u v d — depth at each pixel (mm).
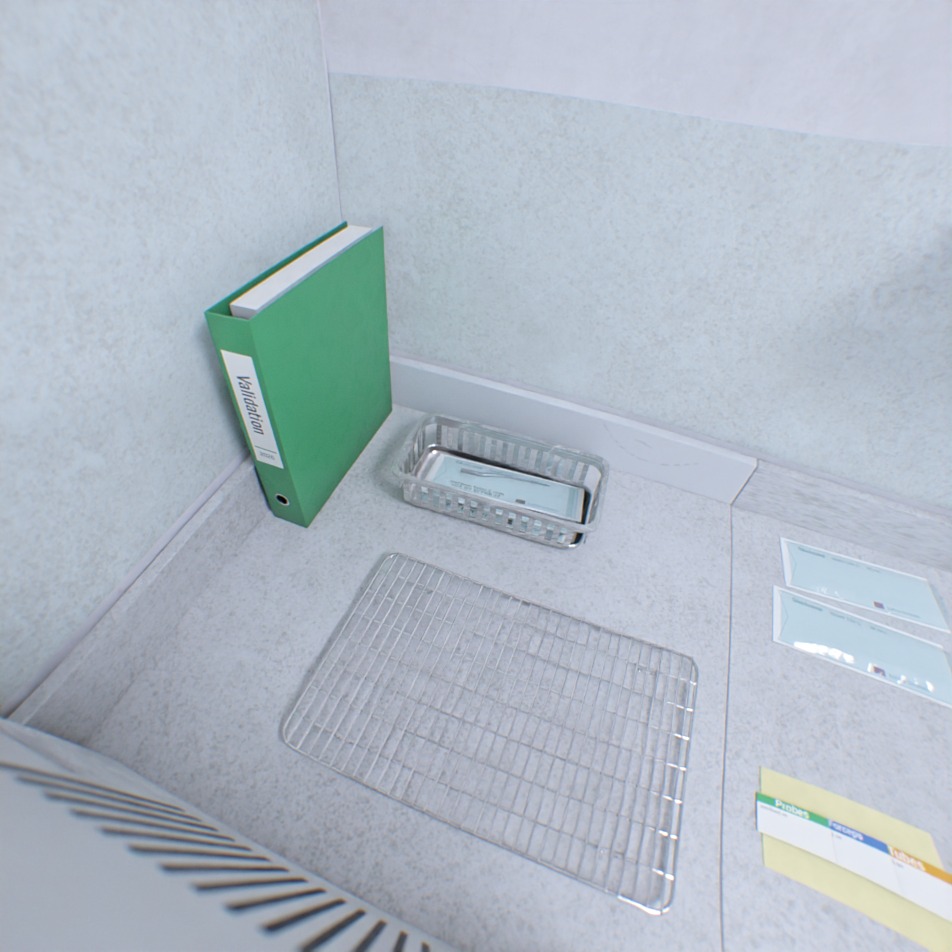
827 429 598
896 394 532
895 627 575
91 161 325
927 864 408
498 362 734
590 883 378
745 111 415
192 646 523
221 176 437
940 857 414
